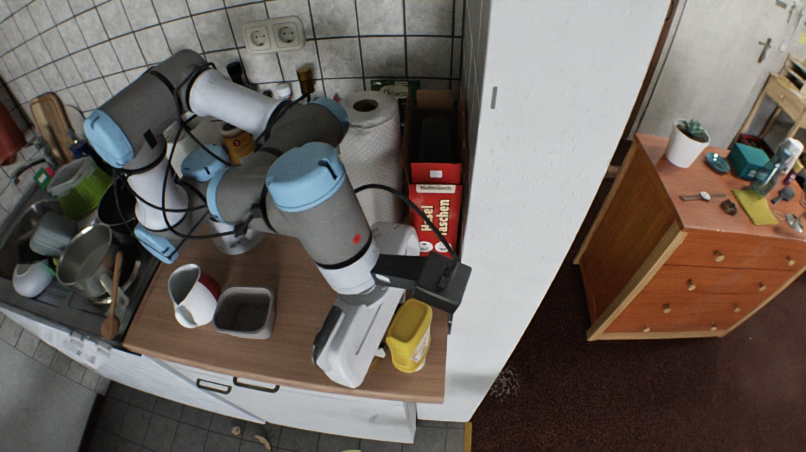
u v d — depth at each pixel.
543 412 1.285
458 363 0.727
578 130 0.272
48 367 0.961
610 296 1.326
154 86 0.325
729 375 1.288
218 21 0.639
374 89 0.733
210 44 0.683
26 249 0.584
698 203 0.890
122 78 0.736
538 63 0.232
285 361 0.542
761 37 1.522
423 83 0.757
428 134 0.563
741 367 1.302
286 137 0.336
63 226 0.626
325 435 1.246
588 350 1.439
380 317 0.390
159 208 0.347
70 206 0.709
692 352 1.385
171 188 0.441
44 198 0.845
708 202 0.894
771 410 1.139
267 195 0.278
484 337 0.610
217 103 0.362
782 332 1.382
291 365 0.538
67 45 0.629
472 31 0.394
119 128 0.294
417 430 1.262
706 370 1.321
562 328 1.512
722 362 1.333
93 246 0.646
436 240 0.507
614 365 1.386
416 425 1.275
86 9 0.561
